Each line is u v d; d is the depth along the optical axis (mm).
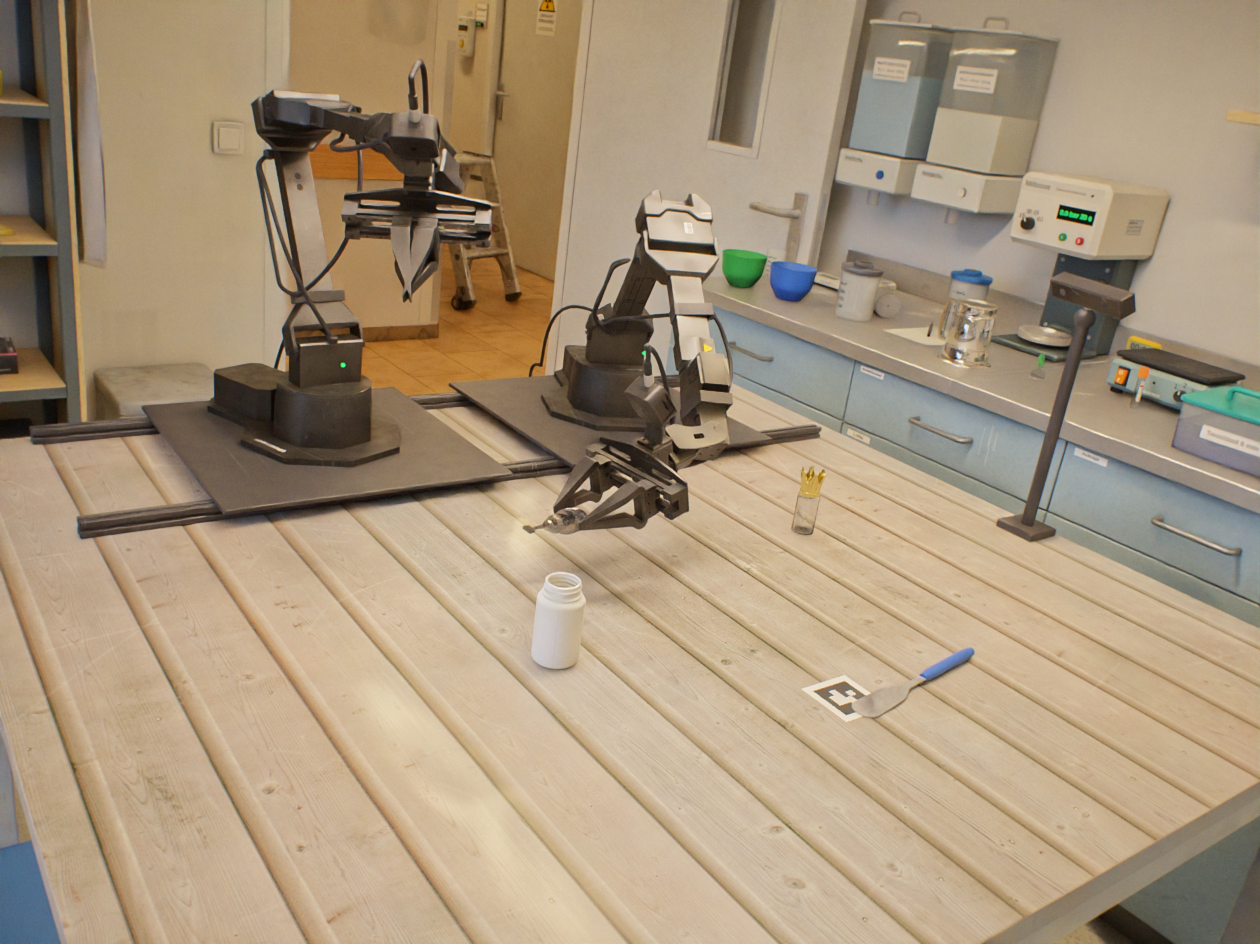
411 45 4699
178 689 958
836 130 2850
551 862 815
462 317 5729
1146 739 1081
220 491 1290
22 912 1456
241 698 958
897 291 2896
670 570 1303
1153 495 1803
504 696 1011
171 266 2992
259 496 1291
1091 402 2044
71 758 856
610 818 869
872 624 1238
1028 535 1528
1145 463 1795
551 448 1566
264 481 1333
